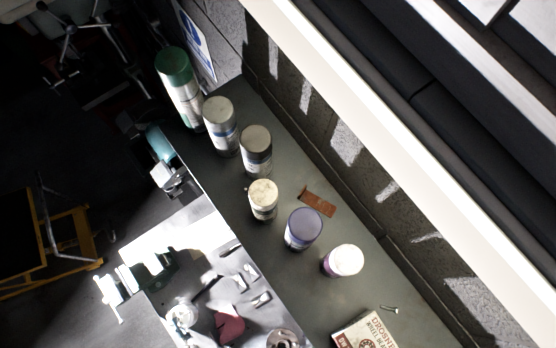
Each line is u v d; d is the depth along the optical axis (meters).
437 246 0.612
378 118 0.376
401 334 0.802
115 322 2.424
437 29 0.325
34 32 1.388
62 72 1.701
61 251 2.468
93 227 2.602
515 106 0.304
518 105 0.301
